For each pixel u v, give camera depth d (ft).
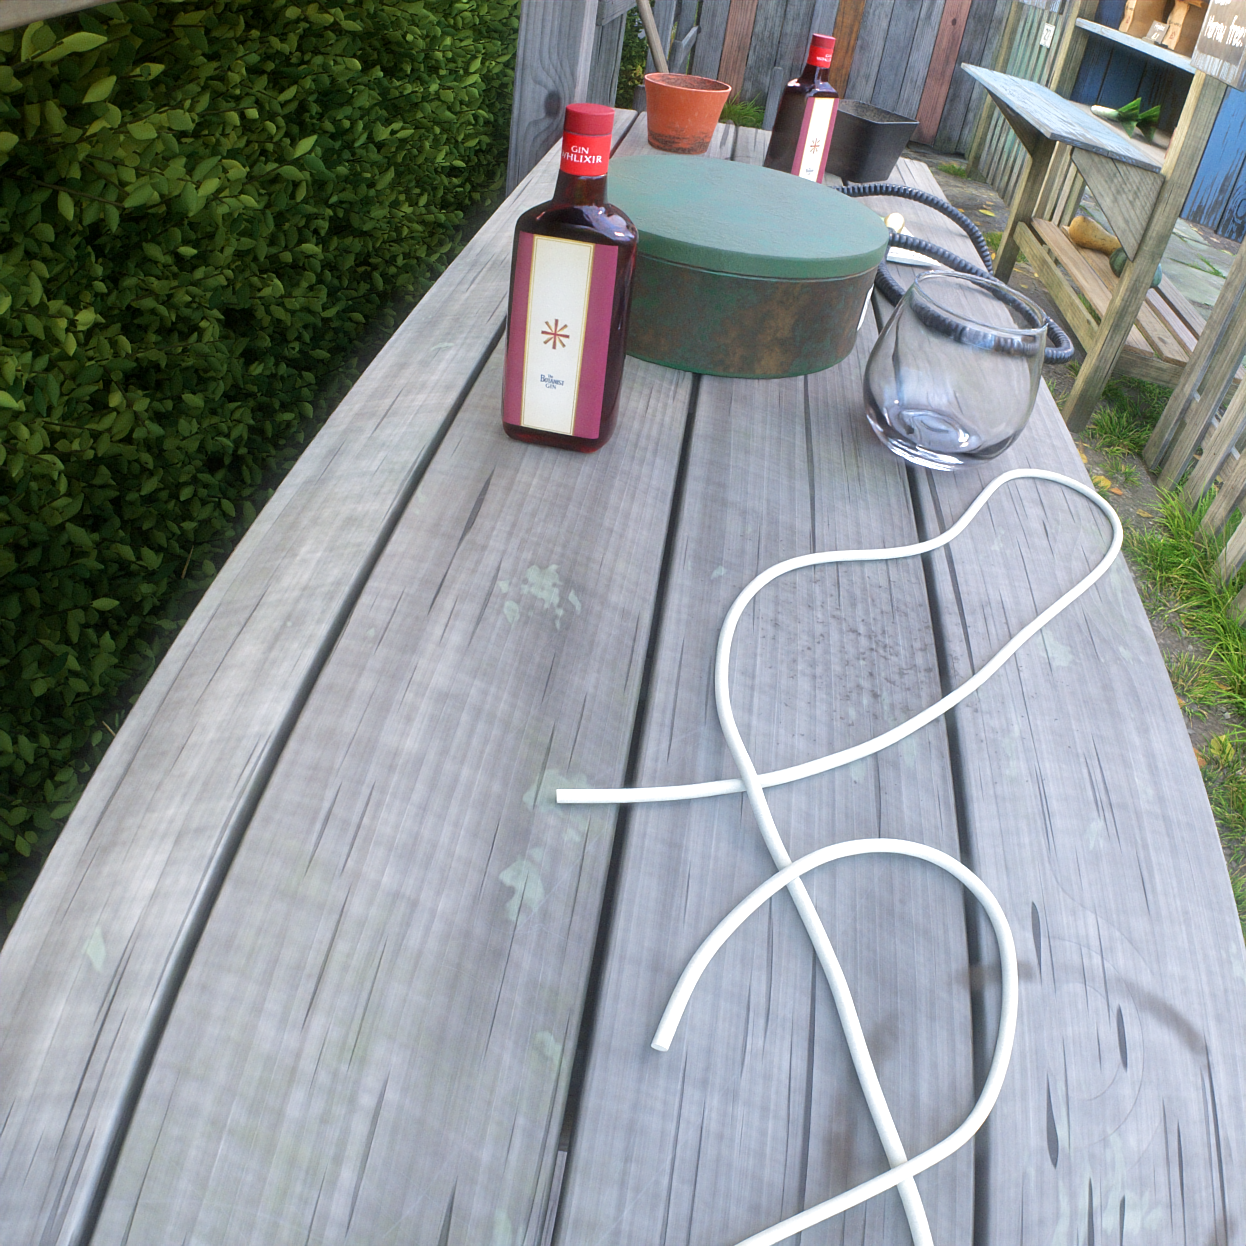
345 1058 0.767
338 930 0.864
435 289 1.924
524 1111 0.754
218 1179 0.654
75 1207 0.598
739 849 0.996
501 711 1.099
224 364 3.392
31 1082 0.676
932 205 2.671
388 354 1.691
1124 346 6.794
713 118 2.894
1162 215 5.869
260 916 0.860
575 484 1.449
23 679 2.453
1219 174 5.526
